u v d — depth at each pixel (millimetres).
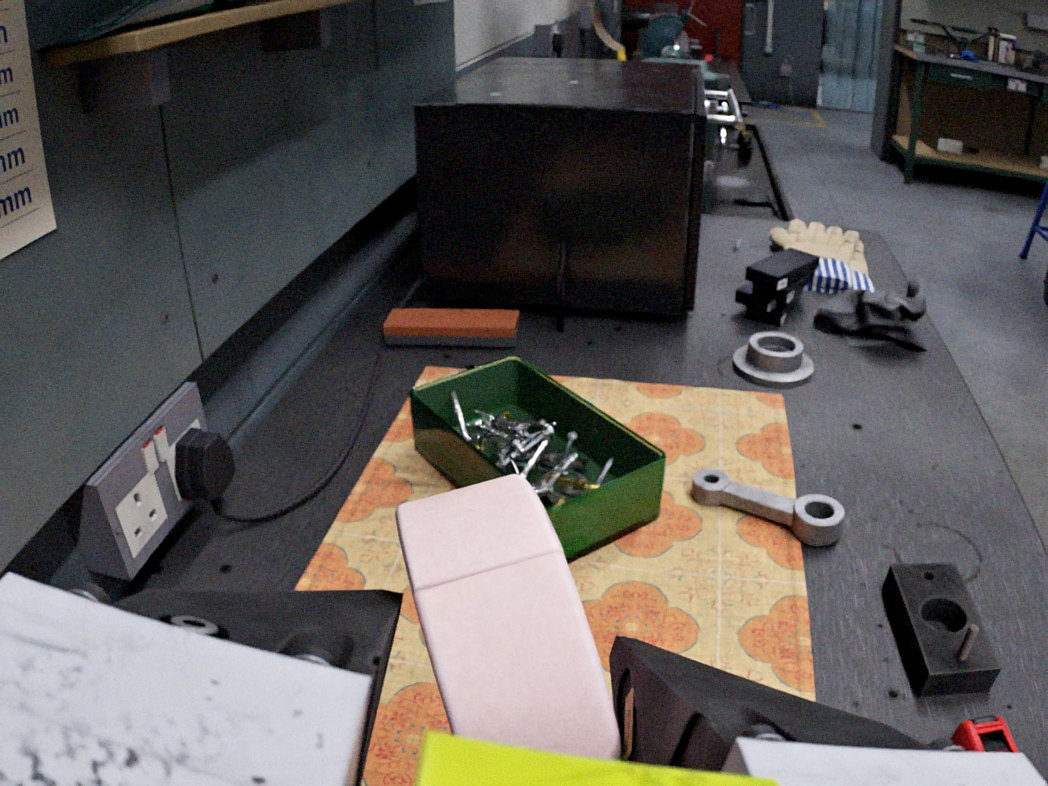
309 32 661
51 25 407
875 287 1095
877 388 847
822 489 694
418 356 916
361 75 906
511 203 931
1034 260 3864
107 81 442
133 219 531
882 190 4868
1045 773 418
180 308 606
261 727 67
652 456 649
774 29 7121
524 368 772
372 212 1090
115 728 60
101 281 504
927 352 922
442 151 913
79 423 493
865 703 489
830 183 4947
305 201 808
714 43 3464
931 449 744
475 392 770
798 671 516
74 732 57
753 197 1811
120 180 509
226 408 758
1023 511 653
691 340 946
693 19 3632
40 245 437
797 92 7388
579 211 921
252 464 733
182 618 85
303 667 78
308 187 811
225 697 70
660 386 851
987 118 5230
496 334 920
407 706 498
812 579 596
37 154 418
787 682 509
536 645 121
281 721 69
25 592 74
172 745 61
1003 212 4624
